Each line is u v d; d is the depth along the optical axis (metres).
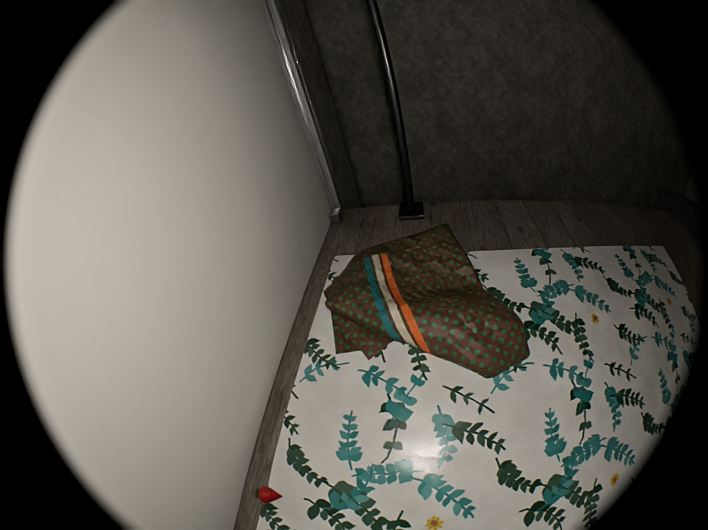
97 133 0.105
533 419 0.224
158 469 0.128
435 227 0.491
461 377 0.303
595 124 0.751
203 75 0.212
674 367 0.118
